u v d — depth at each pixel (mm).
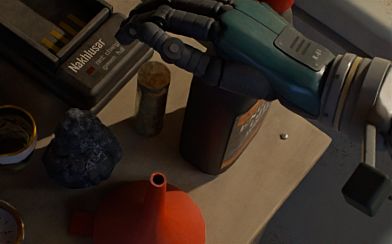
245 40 588
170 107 857
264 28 600
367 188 514
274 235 1377
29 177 798
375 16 874
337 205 1174
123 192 777
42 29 850
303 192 1212
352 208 1153
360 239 1198
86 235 773
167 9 607
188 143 791
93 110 821
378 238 1163
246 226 800
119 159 791
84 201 793
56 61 803
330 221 1219
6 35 827
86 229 776
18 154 753
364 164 522
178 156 829
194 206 786
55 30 851
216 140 754
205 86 704
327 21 912
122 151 824
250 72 589
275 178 830
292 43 600
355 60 595
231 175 825
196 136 770
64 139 752
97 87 801
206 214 801
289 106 599
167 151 830
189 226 760
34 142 767
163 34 591
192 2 613
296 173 835
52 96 846
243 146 809
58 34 849
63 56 810
